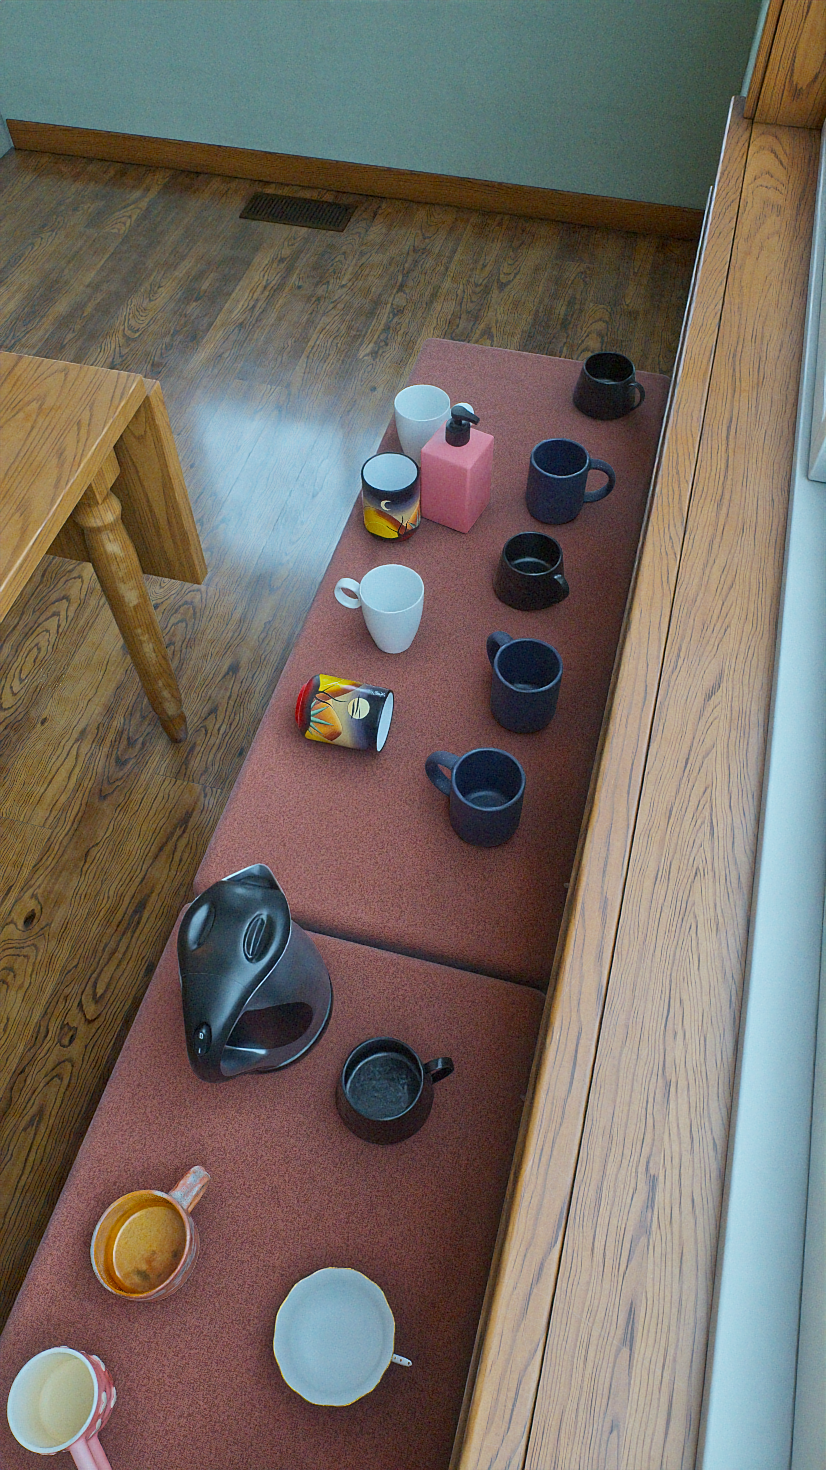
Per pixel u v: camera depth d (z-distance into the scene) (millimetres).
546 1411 564
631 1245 610
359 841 1206
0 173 2927
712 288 1148
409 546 1470
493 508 1512
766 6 1827
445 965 1153
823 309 1068
